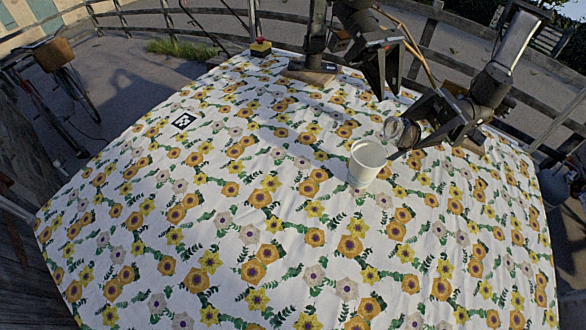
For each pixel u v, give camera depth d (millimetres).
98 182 462
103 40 4007
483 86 313
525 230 397
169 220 415
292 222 426
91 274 321
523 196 462
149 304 307
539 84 3318
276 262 375
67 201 418
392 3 1493
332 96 697
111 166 497
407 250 388
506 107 1148
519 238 385
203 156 526
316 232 414
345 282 354
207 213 431
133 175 482
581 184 1279
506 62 333
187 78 2412
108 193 444
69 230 372
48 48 1169
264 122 607
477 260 363
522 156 566
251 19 837
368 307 324
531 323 264
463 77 2826
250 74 779
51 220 380
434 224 421
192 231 404
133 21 4952
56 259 325
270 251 388
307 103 667
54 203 410
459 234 403
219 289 339
